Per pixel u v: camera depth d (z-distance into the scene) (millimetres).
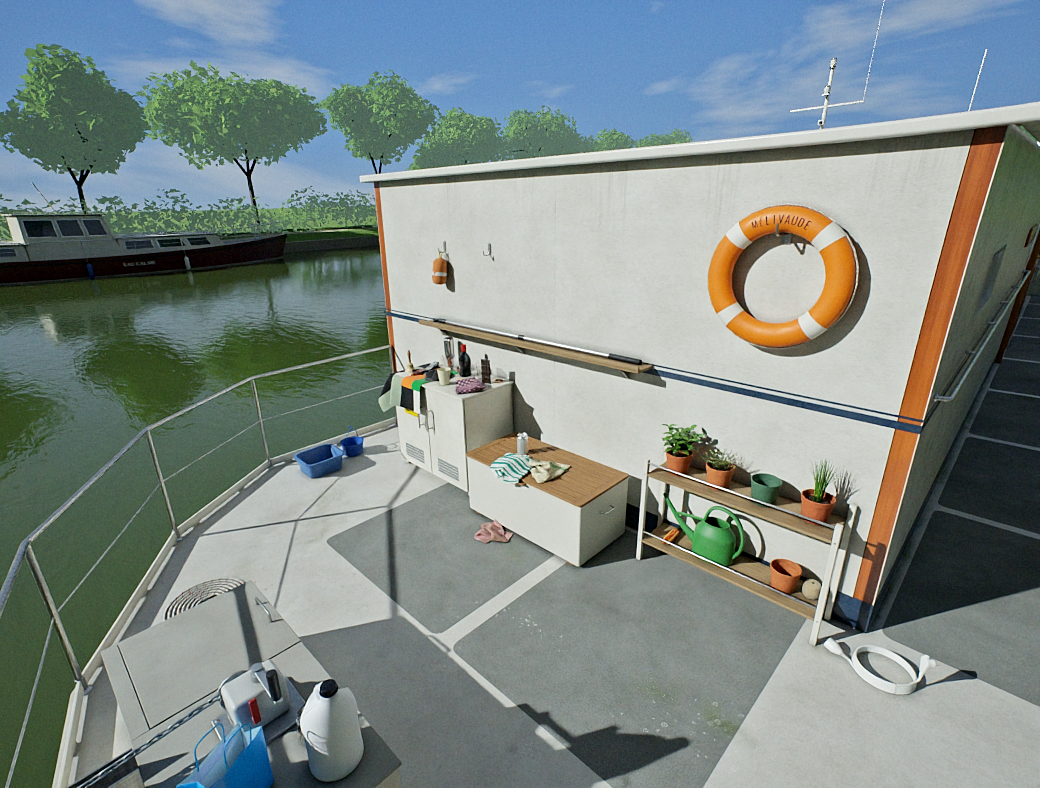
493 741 1967
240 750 1464
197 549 3130
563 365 3298
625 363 2881
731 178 2317
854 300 2109
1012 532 3115
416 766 1885
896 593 2654
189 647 1962
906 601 2601
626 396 3021
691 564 2708
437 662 2317
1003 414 4758
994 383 5531
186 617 2108
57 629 2097
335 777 1481
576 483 2948
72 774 1903
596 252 2912
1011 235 3022
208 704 1609
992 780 1822
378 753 1566
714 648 2353
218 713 1704
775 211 2145
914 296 1972
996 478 3701
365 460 4196
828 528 2262
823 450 2339
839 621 2486
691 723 2017
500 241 3402
